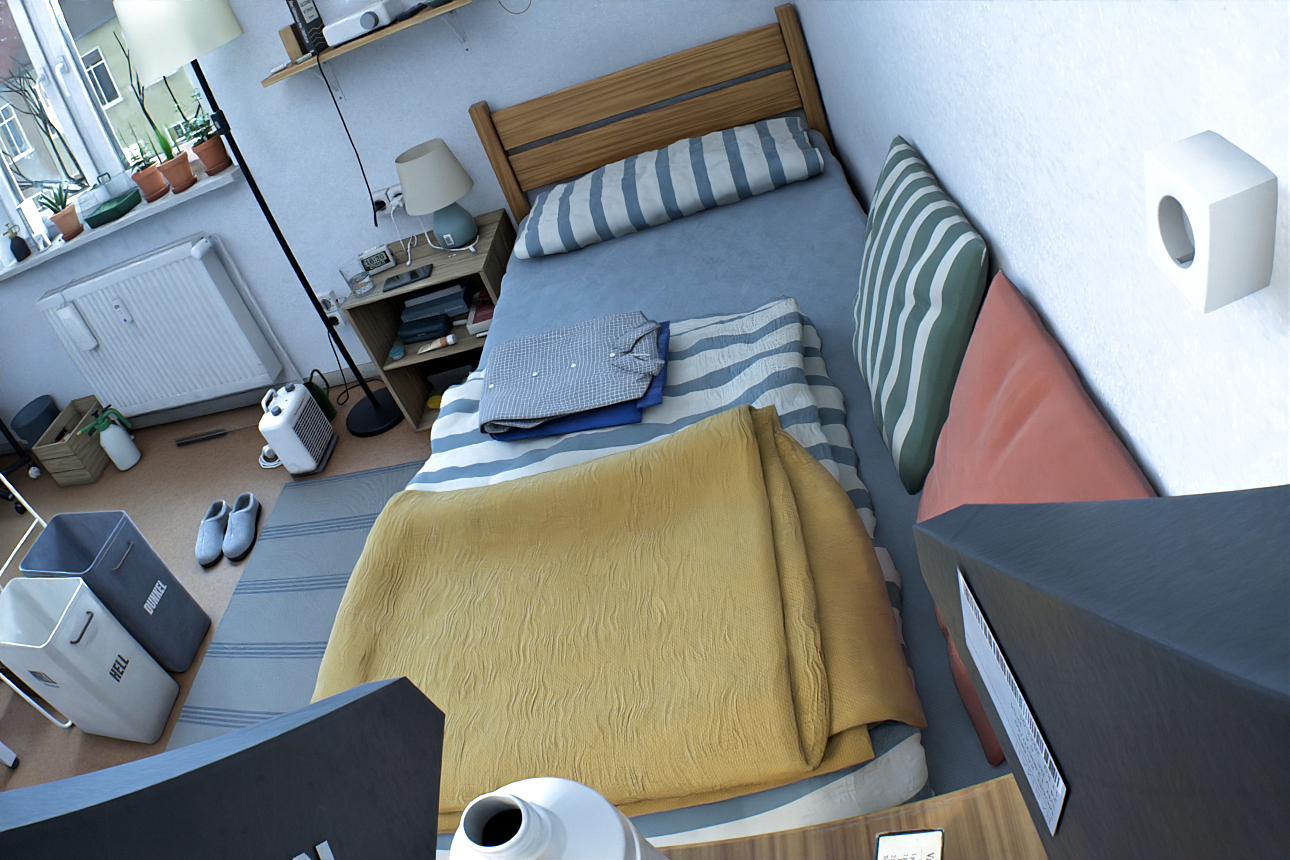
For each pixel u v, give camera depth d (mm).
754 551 840
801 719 631
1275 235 305
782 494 910
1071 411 606
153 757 52
